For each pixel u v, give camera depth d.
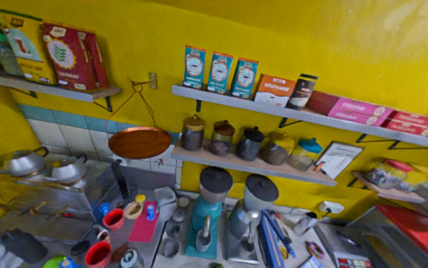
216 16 0.557
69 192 0.693
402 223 0.888
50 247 0.737
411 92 0.674
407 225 0.881
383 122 0.578
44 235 0.733
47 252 0.709
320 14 0.539
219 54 0.472
